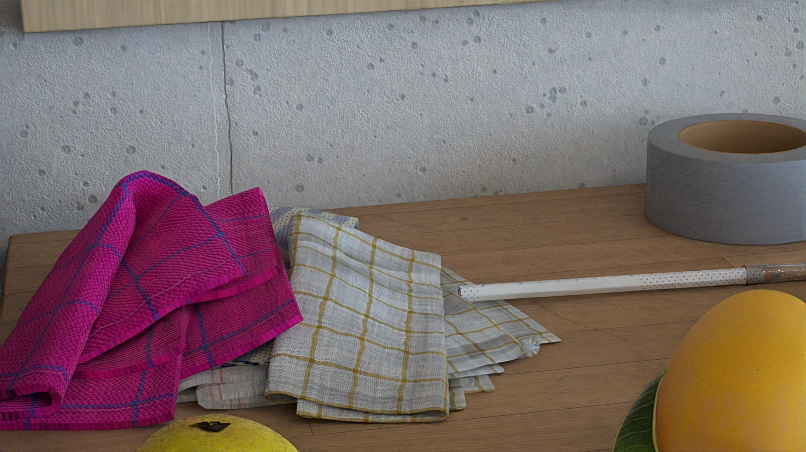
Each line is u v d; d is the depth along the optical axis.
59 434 0.685
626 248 0.895
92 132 0.950
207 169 0.970
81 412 0.693
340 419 0.687
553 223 0.940
